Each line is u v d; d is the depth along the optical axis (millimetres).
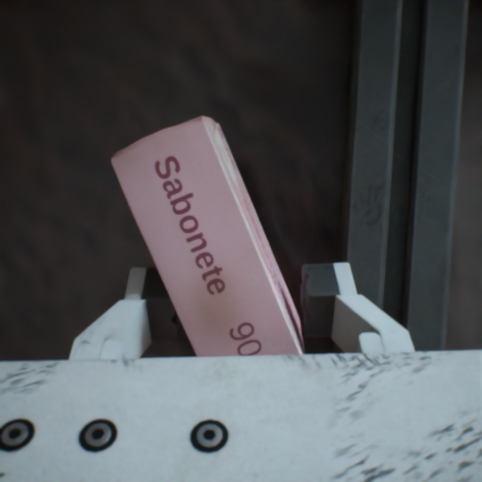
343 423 133
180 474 123
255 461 126
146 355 282
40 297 287
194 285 173
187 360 148
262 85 273
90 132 283
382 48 228
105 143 282
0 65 287
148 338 186
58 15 283
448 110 225
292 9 271
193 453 127
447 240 227
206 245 171
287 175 273
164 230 171
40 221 287
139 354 184
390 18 227
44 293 287
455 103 225
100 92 282
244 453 127
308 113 271
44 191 286
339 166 270
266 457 126
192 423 133
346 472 123
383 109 228
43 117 285
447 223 227
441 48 225
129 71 280
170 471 124
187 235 171
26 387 141
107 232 283
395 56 227
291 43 271
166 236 171
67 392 140
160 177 168
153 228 171
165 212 170
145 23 278
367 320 169
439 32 225
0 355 290
